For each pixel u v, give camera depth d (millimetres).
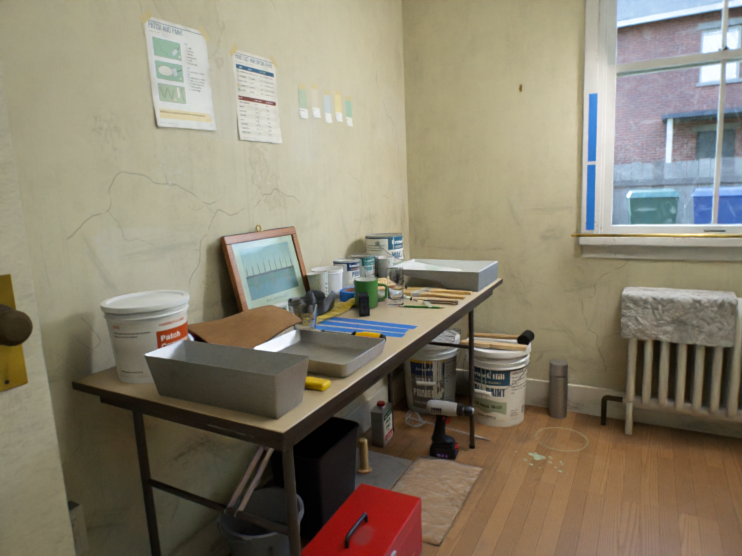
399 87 2638
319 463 1613
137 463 1340
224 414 944
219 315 1582
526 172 2458
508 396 2368
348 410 2306
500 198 2539
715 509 1731
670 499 1800
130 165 1288
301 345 1336
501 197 2536
